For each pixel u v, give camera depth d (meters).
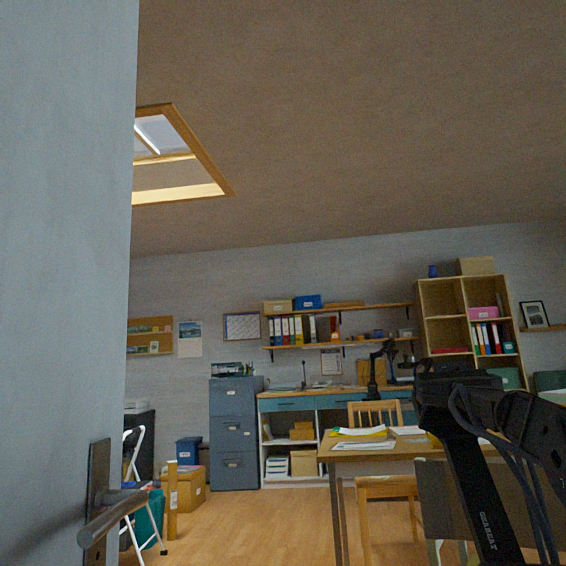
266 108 2.715
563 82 2.640
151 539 3.244
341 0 1.932
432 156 3.522
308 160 3.455
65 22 0.568
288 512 3.798
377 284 5.537
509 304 4.901
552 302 5.209
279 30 2.084
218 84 2.455
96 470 0.527
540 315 5.147
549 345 5.087
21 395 0.428
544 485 1.286
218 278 5.835
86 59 0.609
